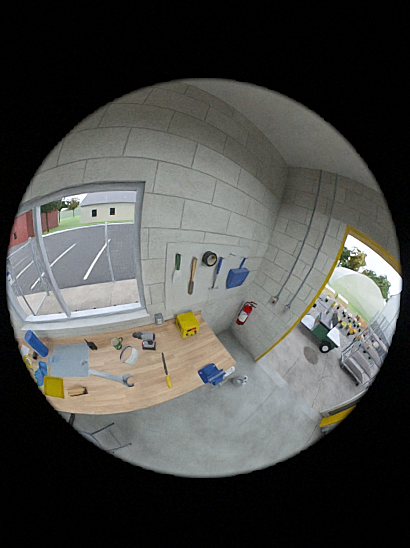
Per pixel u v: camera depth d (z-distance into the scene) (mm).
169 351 863
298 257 1038
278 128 298
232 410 903
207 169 543
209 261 964
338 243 618
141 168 376
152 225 594
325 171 446
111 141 186
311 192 711
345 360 1008
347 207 414
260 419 722
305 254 973
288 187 923
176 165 452
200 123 304
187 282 958
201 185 595
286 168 800
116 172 319
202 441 475
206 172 554
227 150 496
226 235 929
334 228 621
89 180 256
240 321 1753
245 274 1238
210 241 879
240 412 868
